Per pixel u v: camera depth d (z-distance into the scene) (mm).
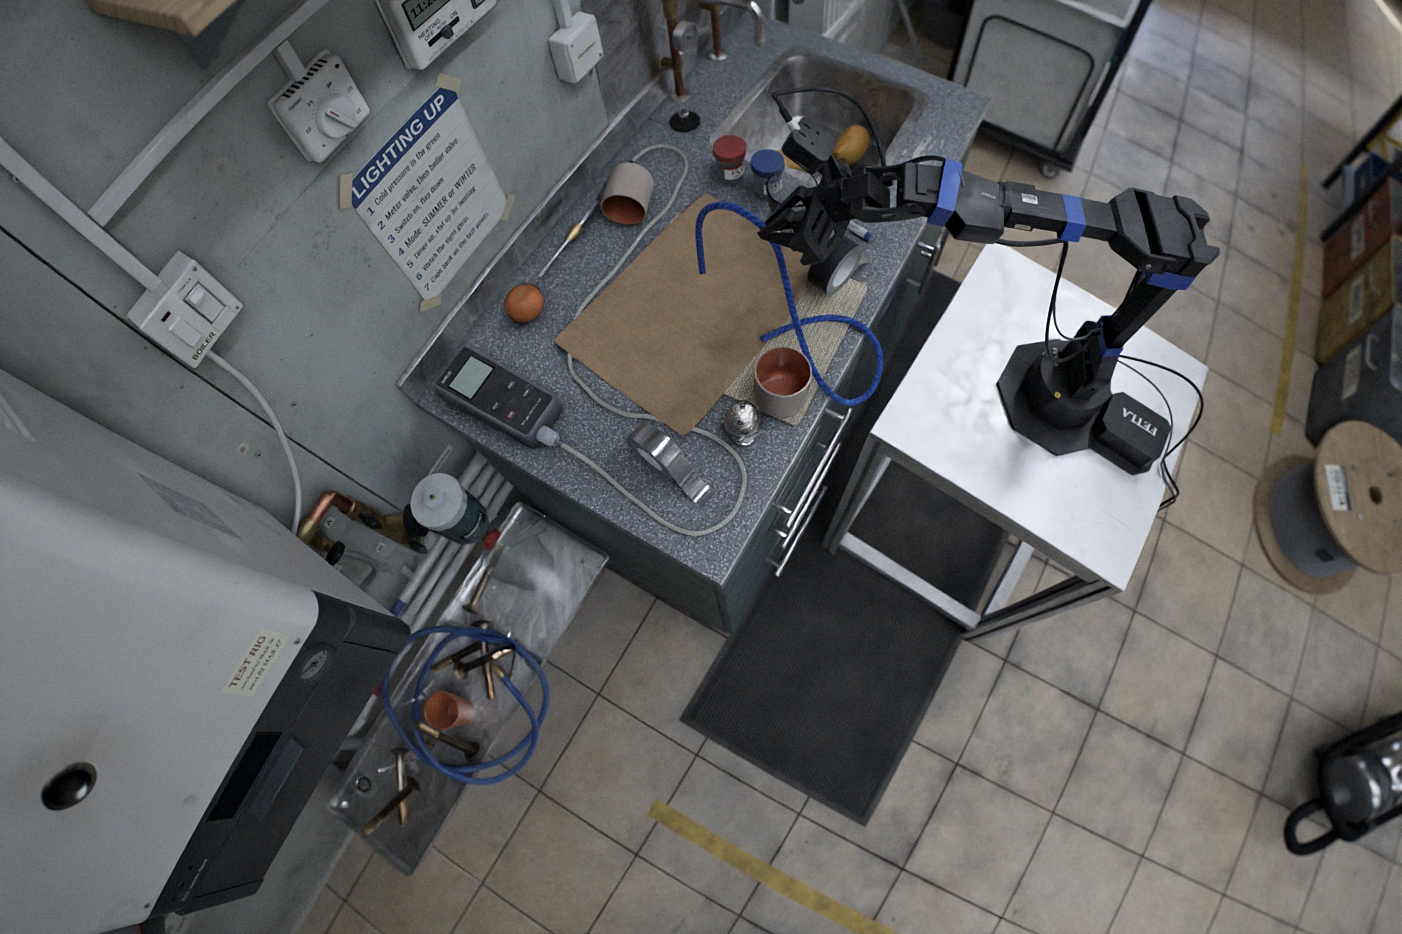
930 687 1670
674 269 1106
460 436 1238
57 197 428
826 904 1496
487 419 992
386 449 1054
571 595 1392
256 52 532
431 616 1444
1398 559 1390
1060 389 989
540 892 1538
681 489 976
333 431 921
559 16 896
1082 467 1027
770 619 1761
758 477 976
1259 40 2572
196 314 597
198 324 605
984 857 1508
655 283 1098
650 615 1785
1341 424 1539
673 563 1036
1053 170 2193
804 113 1424
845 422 1079
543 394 996
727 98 1258
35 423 403
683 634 1762
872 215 705
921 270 1608
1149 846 1472
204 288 606
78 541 332
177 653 440
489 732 1298
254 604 506
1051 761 1579
